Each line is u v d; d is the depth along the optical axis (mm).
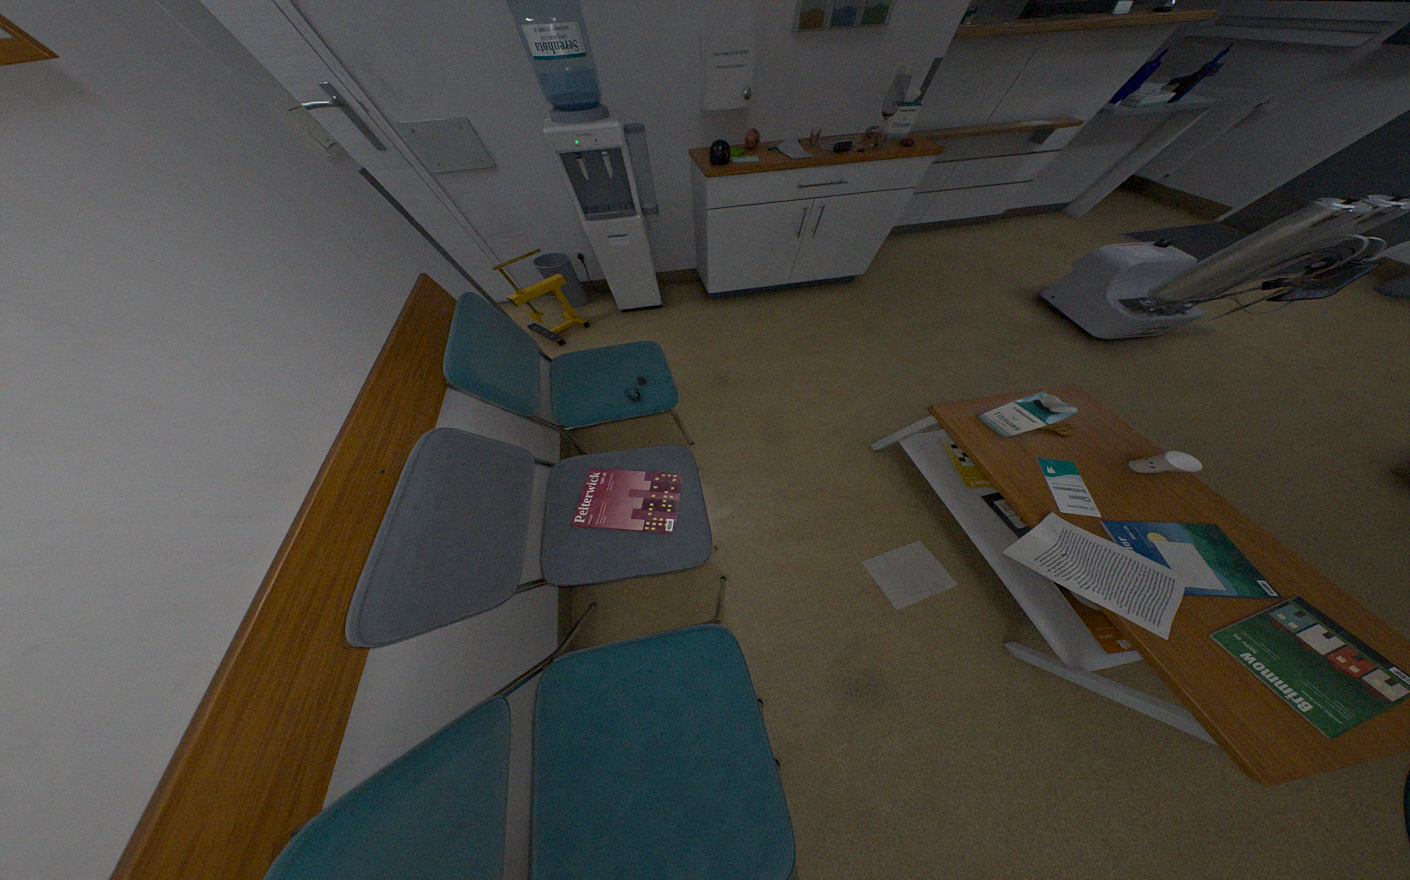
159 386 319
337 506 433
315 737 351
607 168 1176
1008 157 1914
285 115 521
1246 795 735
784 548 1089
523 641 746
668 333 1783
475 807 382
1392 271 1813
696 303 1941
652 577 1050
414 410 602
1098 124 1874
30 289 266
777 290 1993
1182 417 1342
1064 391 928
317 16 902
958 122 1680
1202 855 688
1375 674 542
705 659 561
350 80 1021
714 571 1054
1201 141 2243
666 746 502
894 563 1049
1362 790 733
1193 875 674
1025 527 942
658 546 678
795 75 1197
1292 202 2029
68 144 305
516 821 593
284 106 518
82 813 232
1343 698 526
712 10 1012
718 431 1382
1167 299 1395
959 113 1639
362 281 582
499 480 598
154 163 359
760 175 1267
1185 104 1713
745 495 1206
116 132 337
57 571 246
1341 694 529
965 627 941
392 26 940
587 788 477
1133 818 721
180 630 293
